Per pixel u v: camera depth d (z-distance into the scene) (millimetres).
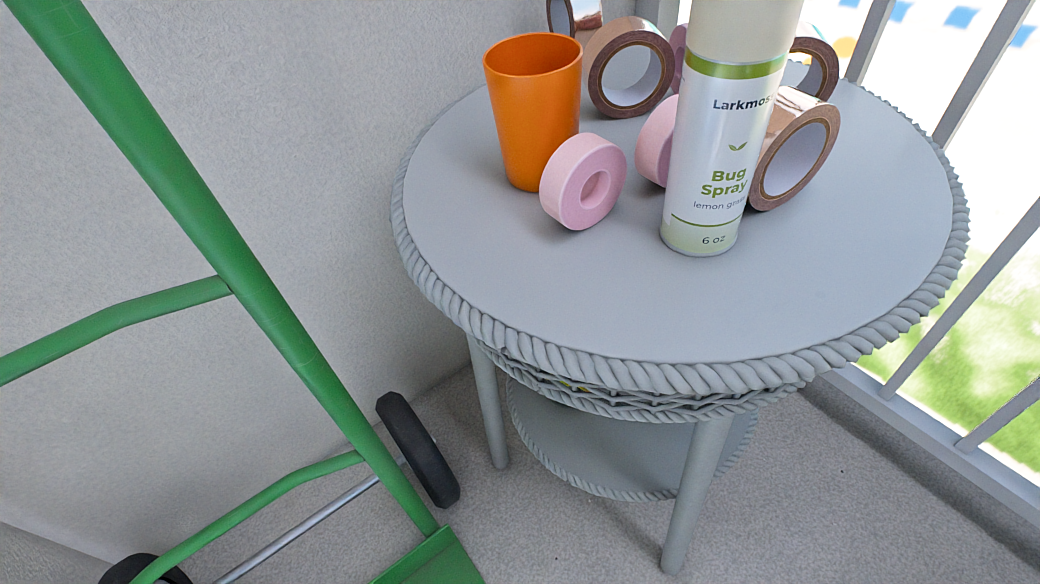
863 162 423
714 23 258
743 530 762
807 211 391
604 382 322
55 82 420
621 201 421
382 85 586
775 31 254
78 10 221
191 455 727
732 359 311
